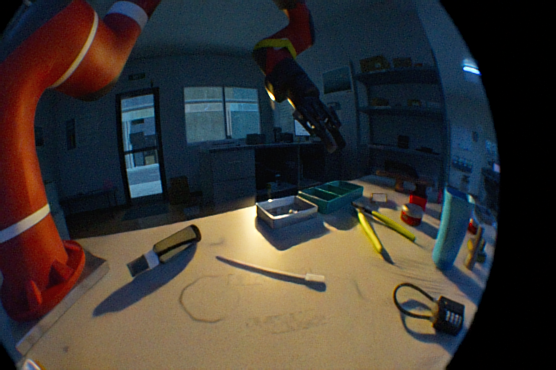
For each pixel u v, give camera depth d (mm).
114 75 229
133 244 266
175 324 128
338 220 291
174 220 2354
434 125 718
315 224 292
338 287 147
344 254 196
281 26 1935
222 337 116
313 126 290
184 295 165
